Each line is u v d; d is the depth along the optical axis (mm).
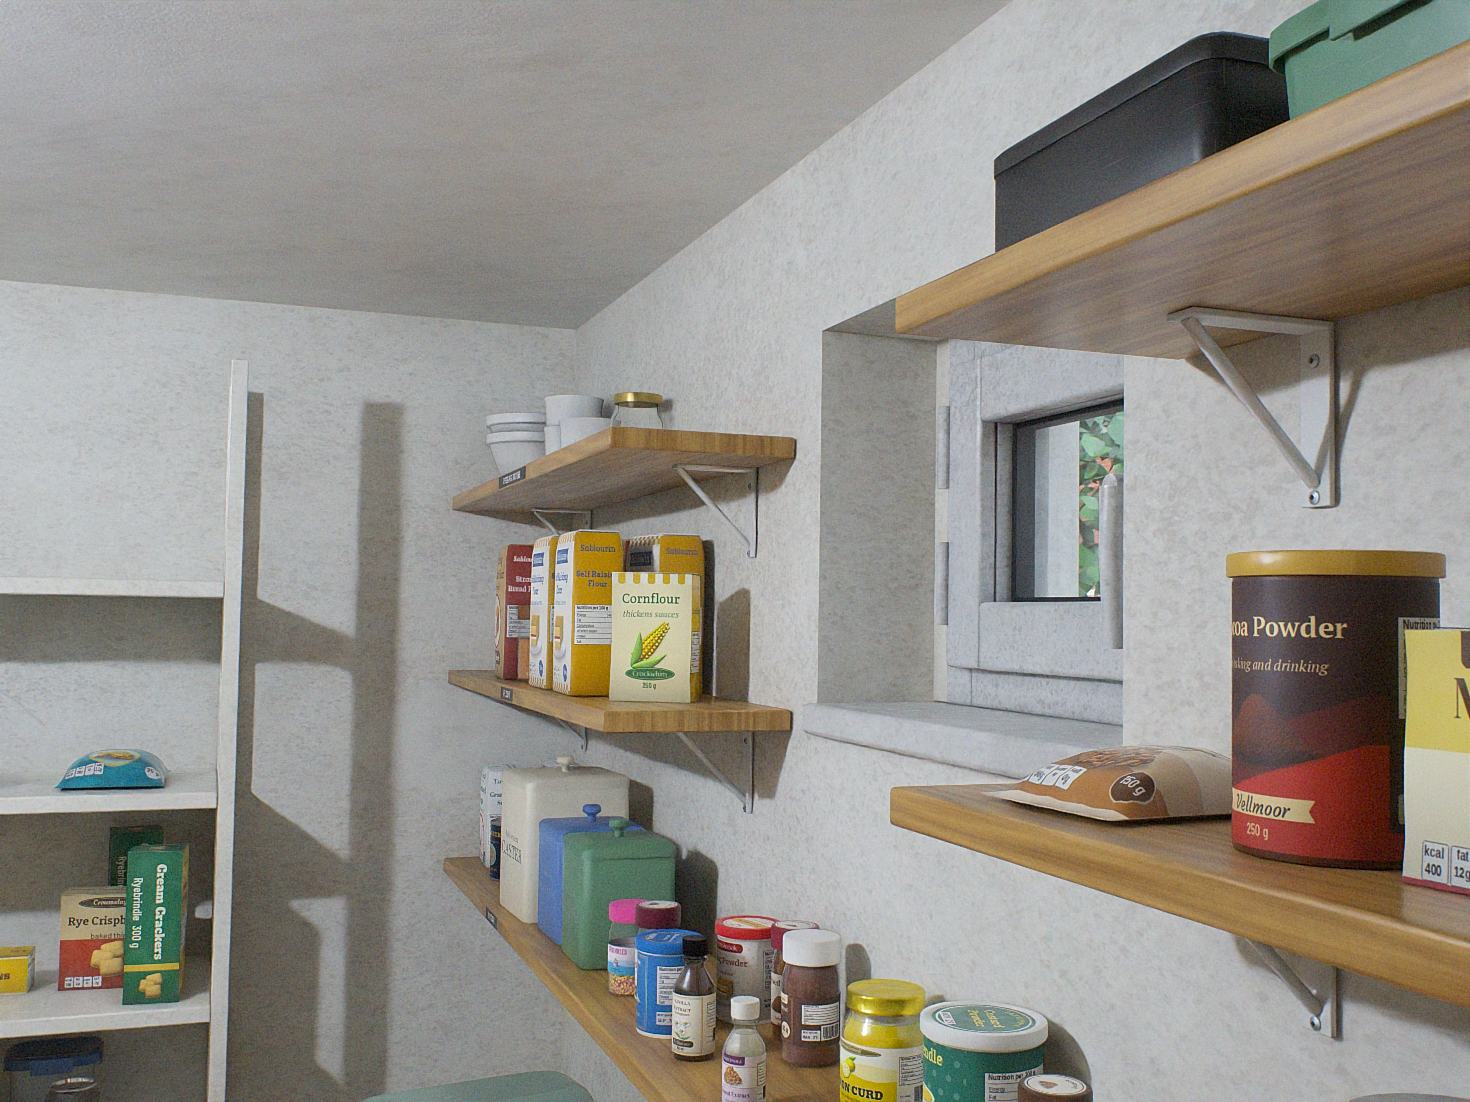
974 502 1329
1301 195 541
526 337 2362
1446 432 695
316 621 2229
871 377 1435
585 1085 2185
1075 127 739
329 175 1562
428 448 2299
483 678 2019
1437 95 456
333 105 1344
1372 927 471
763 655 1541
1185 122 653
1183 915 562
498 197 1634
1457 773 510
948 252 1177
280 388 2223
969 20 1130
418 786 2274
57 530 2106
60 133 1437
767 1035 1342
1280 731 571
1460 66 448
